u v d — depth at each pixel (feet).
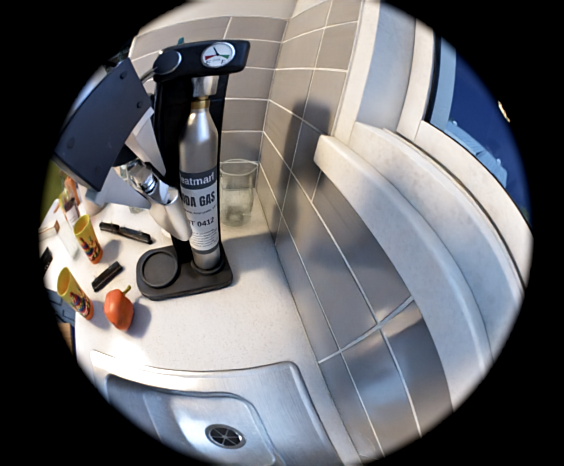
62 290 0.453
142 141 0.400
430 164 0.479
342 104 0.681
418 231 0.389
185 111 0.760
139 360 0.721
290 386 0.888
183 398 0.970
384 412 0.409
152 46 0.642
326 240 0.907
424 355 0.355
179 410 0.834
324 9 0.456
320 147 0.771
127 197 0.418
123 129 0.257
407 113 0.599
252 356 1.013
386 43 0.365
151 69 0.297
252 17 0.802
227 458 0.477
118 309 0.756
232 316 1.190
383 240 0.503
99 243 1.232
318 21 0.572
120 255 1.250
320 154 0.779
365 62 0.470
